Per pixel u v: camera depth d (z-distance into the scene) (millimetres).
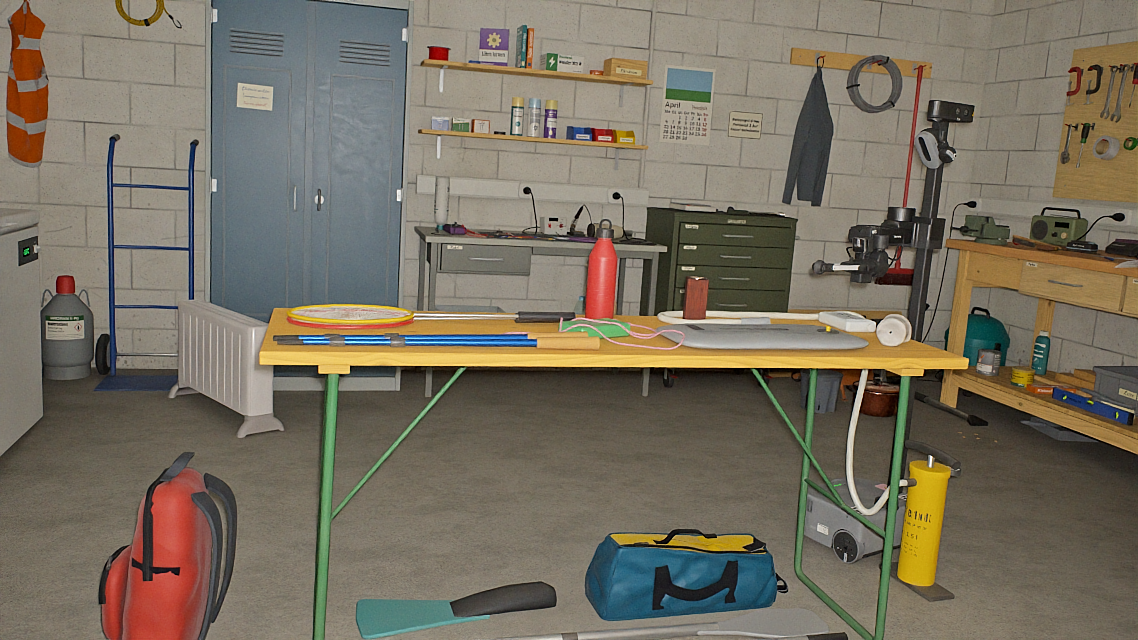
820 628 2363
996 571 2837
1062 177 4927
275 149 4187
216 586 1931
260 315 4291
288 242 4269
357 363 1812
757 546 2486
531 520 2996
